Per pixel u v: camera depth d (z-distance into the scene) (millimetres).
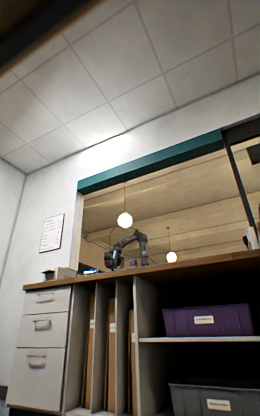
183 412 1118
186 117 2438
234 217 6529
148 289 1559
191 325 1268
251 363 1637
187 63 2134
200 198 5588
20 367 1531
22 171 3467
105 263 1588
